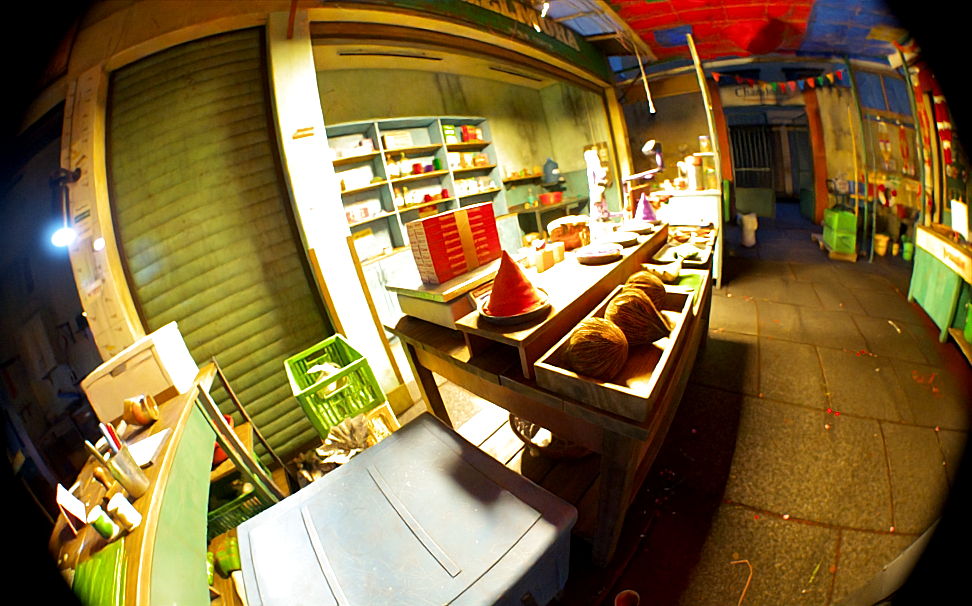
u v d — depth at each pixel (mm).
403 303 836
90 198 345
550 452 776
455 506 383
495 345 613
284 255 1217
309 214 1140
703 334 1407
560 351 474
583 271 675
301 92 974
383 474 465
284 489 946
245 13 606
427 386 962
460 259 730
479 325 520
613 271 650
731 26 1335
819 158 2494
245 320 1104
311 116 1043
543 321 476
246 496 730
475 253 758
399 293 791
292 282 1260
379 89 2357
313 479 797
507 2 1681
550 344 502
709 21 1418
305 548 307
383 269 2357
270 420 1205
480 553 300
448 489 417
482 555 297
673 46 2162
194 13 403
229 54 729
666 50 2333
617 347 369
